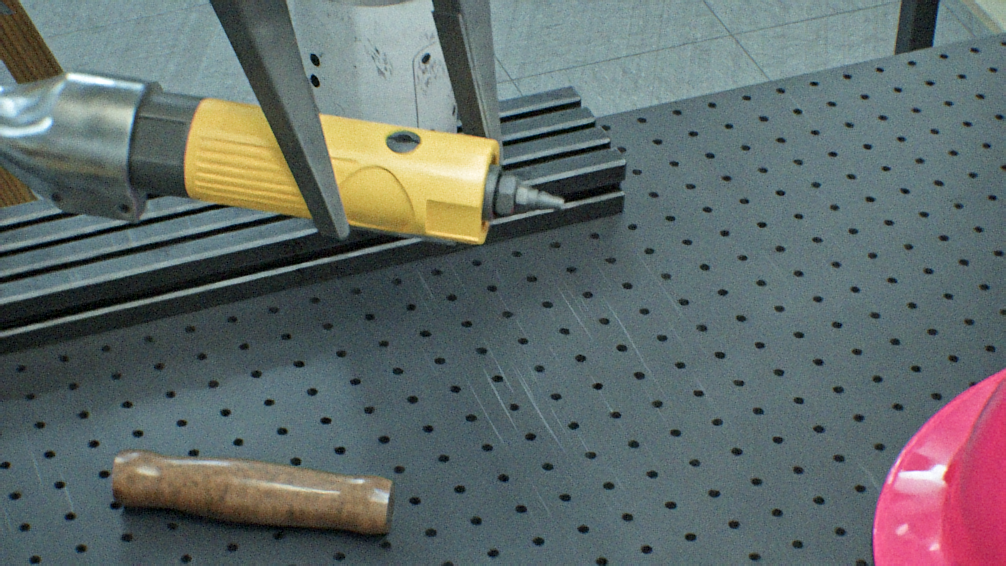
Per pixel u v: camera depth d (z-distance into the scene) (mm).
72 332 1297
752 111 1482
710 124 1470
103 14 2944
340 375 1280
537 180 1356
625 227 1386
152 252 1299
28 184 879
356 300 1331
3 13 2659
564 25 2931
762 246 1374
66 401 1260
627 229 1385
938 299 1337
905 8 2694
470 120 869
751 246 1374
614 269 1355
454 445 1238
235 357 1291
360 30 1243
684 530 1190
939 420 1237
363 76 1263
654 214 1397
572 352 1298
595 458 1231
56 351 1292
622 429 1249
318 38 1260
